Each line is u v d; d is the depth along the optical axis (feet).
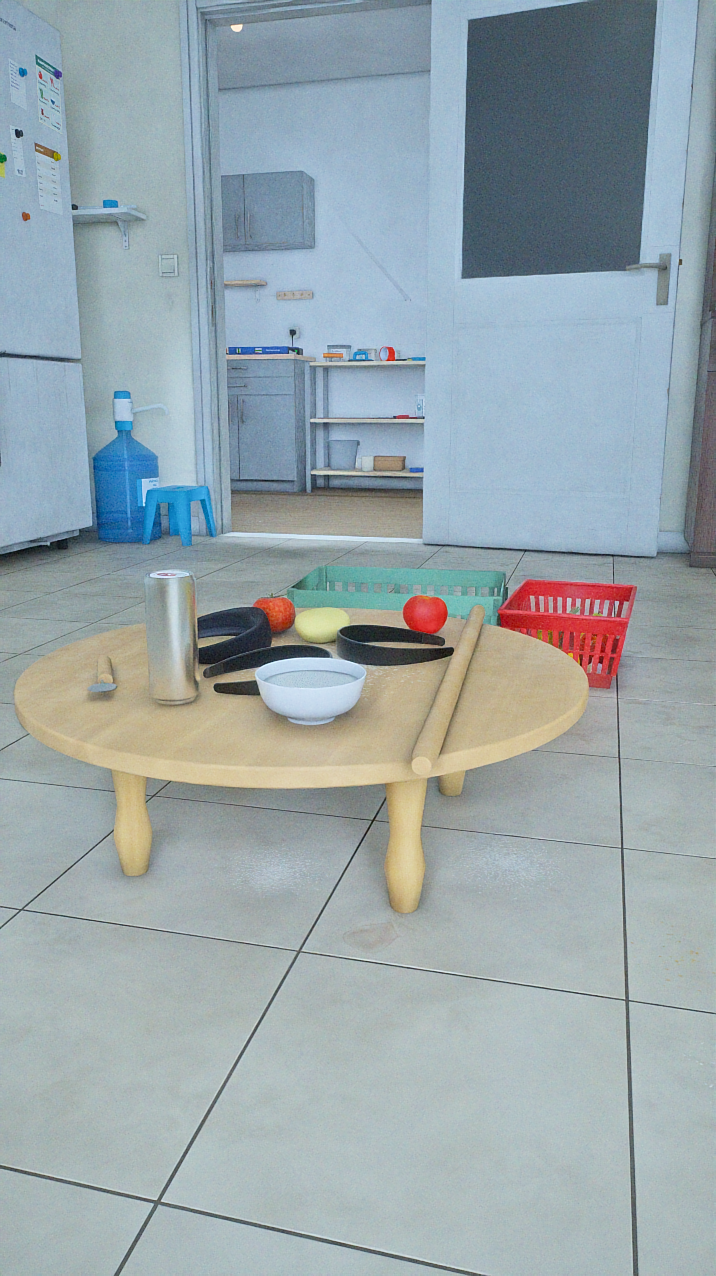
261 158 20.250
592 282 11.117
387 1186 2.280
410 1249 2.110
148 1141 2.419
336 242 20.255
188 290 12.873
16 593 9.437
